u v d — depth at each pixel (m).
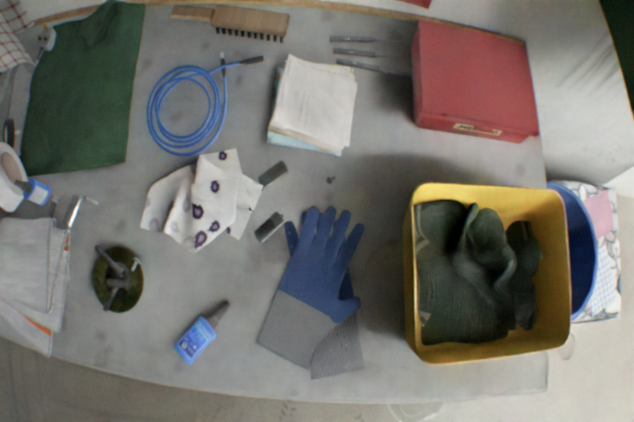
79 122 0.695
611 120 1.045
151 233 0.683
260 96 0.746
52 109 0.711
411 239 0.620
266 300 0.675
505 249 0.661
